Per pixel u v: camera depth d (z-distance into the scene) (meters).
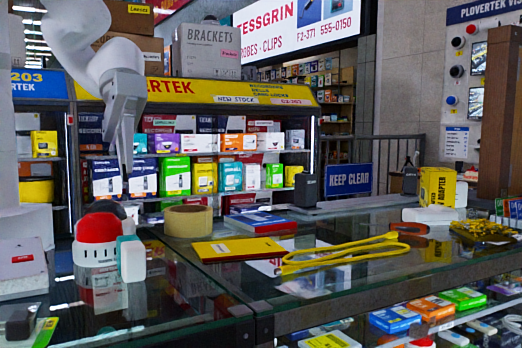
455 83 3.487
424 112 3.784
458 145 3.495
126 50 0.737
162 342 0.442
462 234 0.841
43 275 0.538
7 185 0.673
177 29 2.282
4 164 0.666
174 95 2.002
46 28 0.714
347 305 0.565
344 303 0.562
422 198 1.063
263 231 0.856
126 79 0.672
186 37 2.201
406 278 0.619
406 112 3.954
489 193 1.140
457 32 3.447
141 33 2.068
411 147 3.928
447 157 3.590
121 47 0.735
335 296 0.555
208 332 0.467
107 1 2.000
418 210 0.936
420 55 3.786
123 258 0.575
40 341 0.424
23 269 0.544
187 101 2.011
